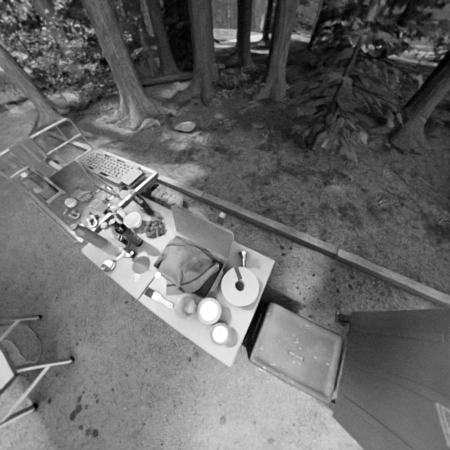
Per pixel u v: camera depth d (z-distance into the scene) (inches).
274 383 42.69
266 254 66.48
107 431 36.36
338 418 31.06
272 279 60.55
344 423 29.18
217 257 34.25
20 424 36.73
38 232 75.78
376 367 29.78
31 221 80.16
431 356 21.91
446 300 48.27
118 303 56.65
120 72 113.75
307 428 36.19
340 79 53.64
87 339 49.65
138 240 36.77
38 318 52.01
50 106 159.48
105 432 36.23
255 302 30.85
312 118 91.27
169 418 38.44
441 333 22.00
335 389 40.70
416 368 23.00
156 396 41.38
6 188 98.28
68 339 49.39
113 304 56.43
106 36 94.56
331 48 61.94
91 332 50.94
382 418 23.68
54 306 55.56
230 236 28.15
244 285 32.19
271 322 33.56
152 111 142.77
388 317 33.25
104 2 83.04
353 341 39.65
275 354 30.16
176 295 31.99
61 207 53.58
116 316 54.09
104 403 39.93
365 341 36.01
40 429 36.20
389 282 56.56
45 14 122.24
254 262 35.56
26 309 54.52
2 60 118.45
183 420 38.21
